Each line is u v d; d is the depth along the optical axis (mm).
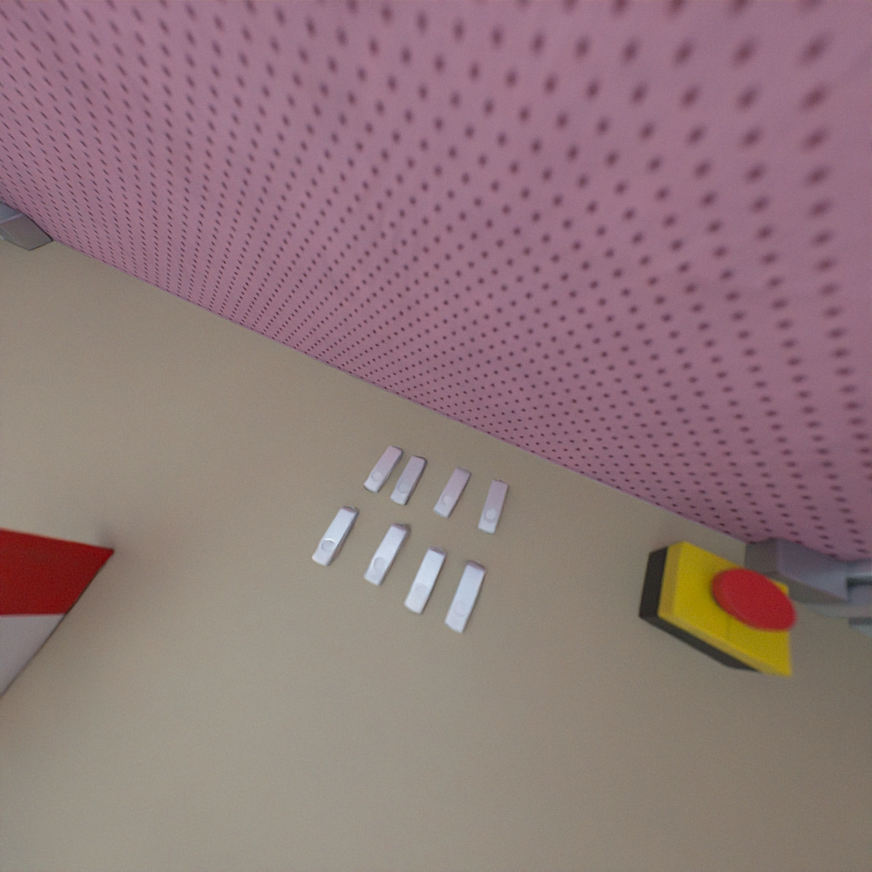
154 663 328
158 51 276
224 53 251
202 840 278
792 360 224
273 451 432
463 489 404
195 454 432
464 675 316
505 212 228
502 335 303
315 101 240
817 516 308
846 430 244
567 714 304
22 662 328
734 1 149
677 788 288
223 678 320
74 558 344
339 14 204
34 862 282
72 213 526
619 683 315
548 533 377
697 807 284
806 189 172
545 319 271
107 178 421
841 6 144
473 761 291
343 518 375
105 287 580
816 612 346
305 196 297
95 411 464
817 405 239
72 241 600
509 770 289
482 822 277
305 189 292
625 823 279
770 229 185
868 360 211
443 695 309
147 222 449
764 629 270
